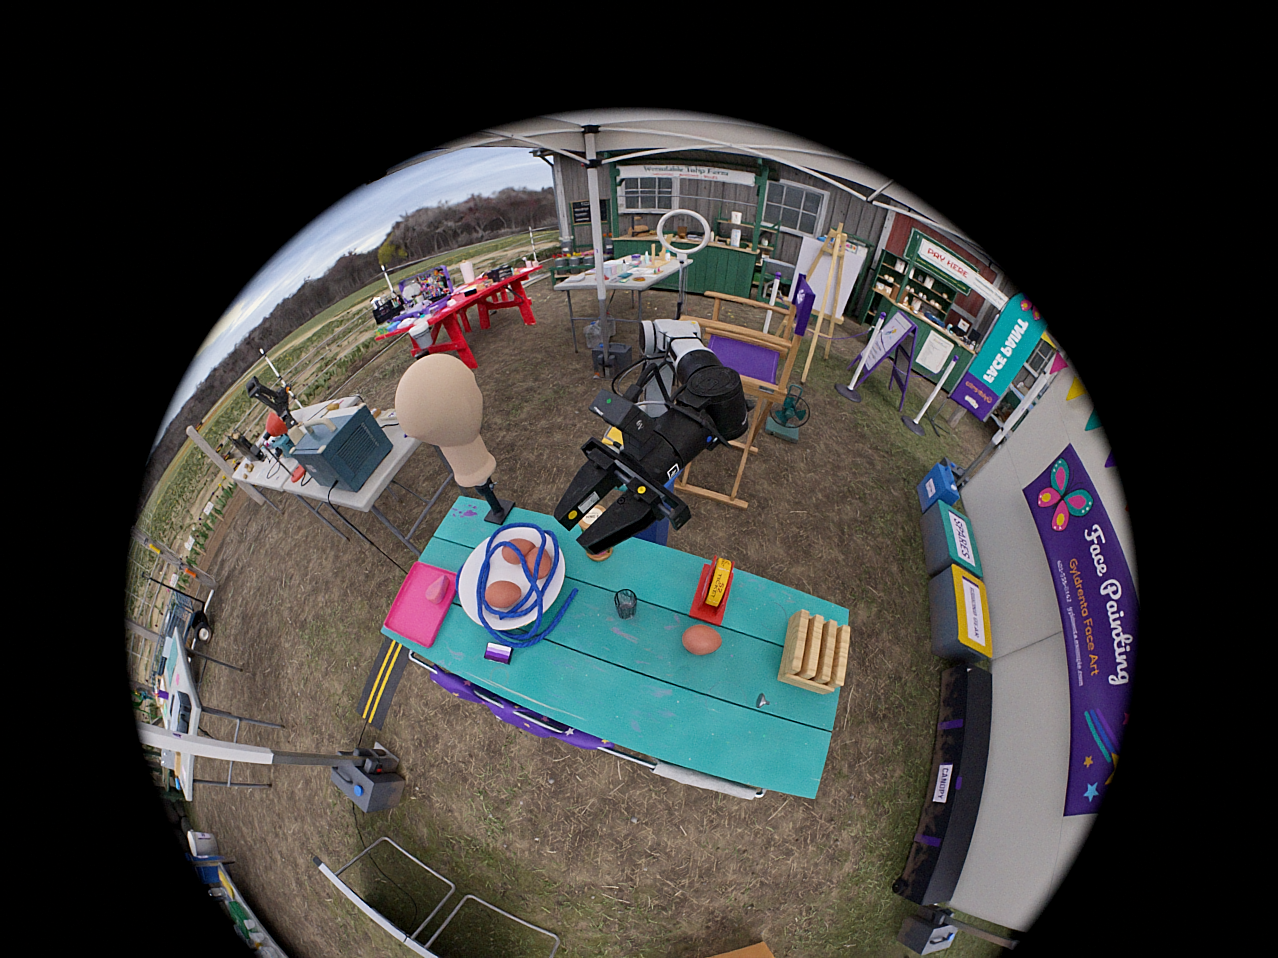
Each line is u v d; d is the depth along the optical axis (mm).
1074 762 361
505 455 1889
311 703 1312
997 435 1083
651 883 1050
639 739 591
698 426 286
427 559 748
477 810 1163
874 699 1286
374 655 1420
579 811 1172
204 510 1601
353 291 48274
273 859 875
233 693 1296
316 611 1529
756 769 561
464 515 793
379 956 763
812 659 560
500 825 1134
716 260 2572
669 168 1337
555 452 1872
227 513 2013
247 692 1309
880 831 1046
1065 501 573
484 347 2670
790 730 584
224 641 1464
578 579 714
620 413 224
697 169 1283
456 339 2121
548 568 671
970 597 1207
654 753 580
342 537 1652
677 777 620
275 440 950
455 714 1317
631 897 1026
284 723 1253
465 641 667
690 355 309
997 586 1193
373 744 1250
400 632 673
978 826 807
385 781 1057
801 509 1682
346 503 869
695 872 1062
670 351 362
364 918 860
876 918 854
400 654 1412
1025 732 753
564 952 910
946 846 777
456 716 1314
